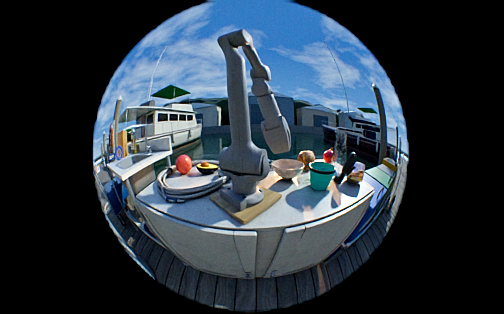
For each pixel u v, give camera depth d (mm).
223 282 322
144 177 437
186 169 482
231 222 234
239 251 223
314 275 256
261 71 345
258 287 281
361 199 213
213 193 358
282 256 238
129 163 473
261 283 333
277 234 224
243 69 208
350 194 260
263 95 383
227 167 287
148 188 313
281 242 216
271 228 217
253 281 364
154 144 651
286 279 334
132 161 519
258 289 253
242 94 227
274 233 222
